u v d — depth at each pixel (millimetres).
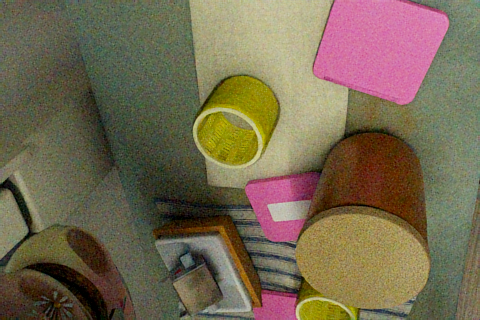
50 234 283
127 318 288
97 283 277
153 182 590
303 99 459
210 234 538
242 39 445
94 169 584
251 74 462
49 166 512
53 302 244
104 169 603
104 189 870
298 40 429
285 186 513
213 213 583
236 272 557
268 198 530
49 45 714
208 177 553
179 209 599
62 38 738
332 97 448
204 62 469
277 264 598
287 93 461
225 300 598
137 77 511
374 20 391
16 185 481
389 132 453
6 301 241
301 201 518
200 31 448
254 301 585
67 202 544
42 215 508
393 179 385
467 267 1640
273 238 561
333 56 417
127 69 509
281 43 435
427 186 472
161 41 477
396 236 349
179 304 710
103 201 870
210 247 578
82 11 488
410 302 561
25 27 669
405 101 421
